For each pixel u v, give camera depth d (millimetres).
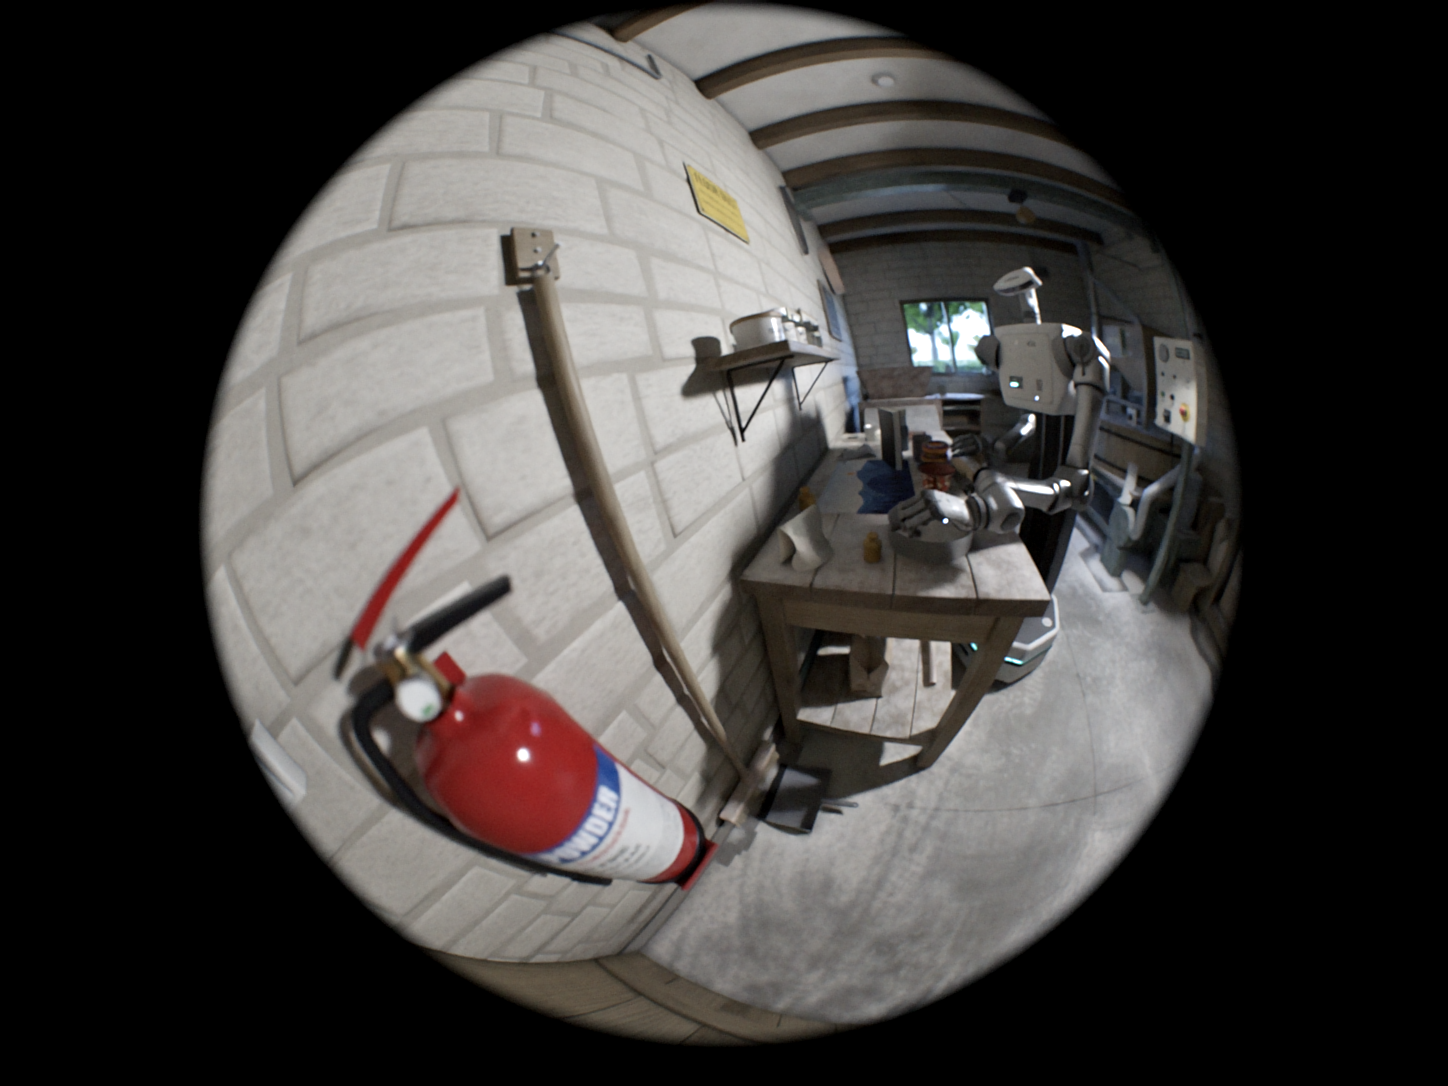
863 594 506
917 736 657
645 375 407
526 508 272
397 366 136
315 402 70
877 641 779
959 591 419
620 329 358
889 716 760
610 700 359
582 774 148
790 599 599
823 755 888
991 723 702
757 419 731
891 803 626
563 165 191
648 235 368
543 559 292
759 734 826
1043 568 750
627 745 378
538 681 273
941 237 1756
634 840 161
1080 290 1023
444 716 106
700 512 534
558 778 127
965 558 483
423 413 171
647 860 168
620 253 330
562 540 313
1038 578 355
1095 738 320
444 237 122
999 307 1921
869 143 705
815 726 869
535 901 148
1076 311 1230
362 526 128
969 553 491
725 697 637
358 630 74
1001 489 409
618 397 370
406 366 144
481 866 124
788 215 1143
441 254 130
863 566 566
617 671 374
